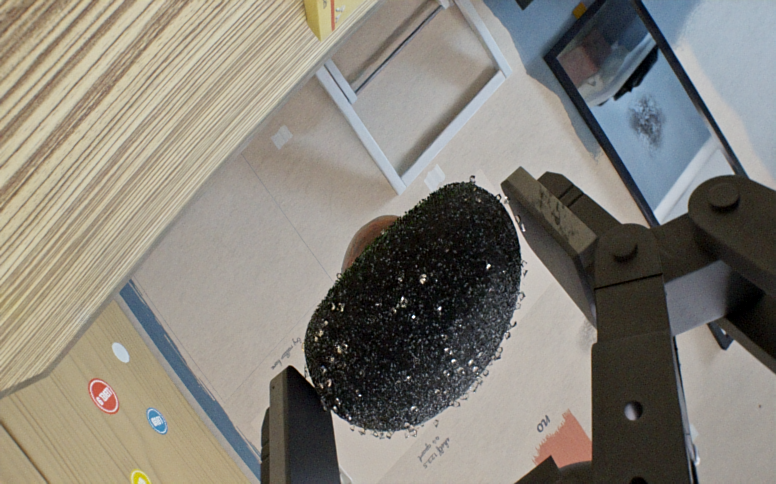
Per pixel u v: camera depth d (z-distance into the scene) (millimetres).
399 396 104
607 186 1075
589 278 87
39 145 210
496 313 100
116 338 859
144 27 215
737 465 1118
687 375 1101
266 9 308
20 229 245
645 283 71
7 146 192
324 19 352
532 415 1058
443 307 96
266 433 118
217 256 988
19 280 284
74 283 367
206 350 986
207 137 394
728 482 1116
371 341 99
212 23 265
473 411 1044
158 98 277
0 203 215
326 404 125
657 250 73
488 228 98
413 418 112
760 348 71
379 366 101
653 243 74
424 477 1034
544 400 1061
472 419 1044
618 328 69
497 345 109
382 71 1021
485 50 1025
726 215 68
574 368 1068
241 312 993
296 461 102
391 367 100
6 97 173
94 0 175
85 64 198
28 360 398
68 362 686
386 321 97
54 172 236
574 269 88
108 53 206
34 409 567
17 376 403
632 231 79
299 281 1005
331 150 1011
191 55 273
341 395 111
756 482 1124
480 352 103
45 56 175
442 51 1034
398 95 1024
